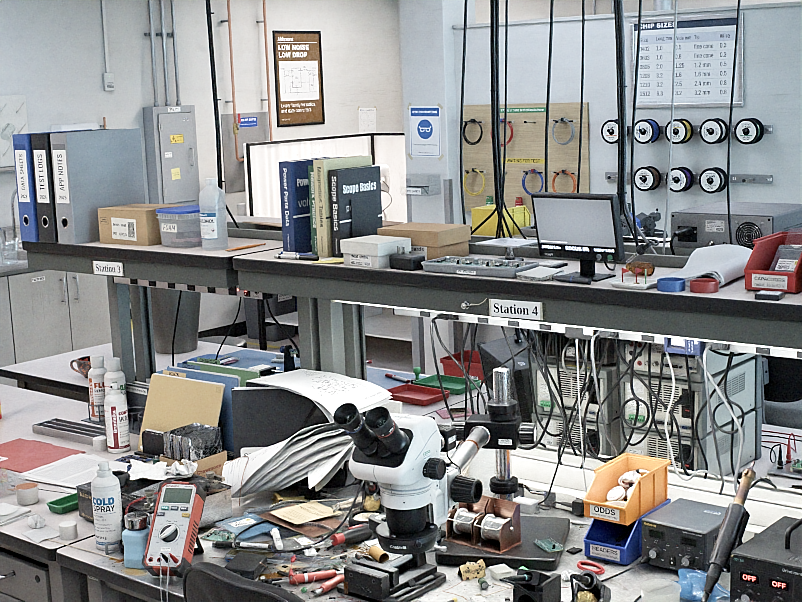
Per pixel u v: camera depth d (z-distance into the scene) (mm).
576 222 2567
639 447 3116
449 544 2691
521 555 2611
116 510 2798
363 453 2255
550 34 2869
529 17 9720
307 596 2507
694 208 2922
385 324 8406
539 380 3279
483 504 2737
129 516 2682
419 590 2487
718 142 5839
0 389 4402
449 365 6629
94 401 3899
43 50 7876
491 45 3002
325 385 3263
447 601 2433
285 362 4322
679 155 6018
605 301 2481
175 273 3323
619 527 2764
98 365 3892
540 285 2574
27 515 3050
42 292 7261
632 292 2439
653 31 5998
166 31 8636
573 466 3015
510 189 6654
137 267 3422
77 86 8099
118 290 3980
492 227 3357
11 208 7697
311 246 3201
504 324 2971
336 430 3086
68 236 3584
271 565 2678
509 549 2648
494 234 3357
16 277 7116
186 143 8703
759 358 3228
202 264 3231
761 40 5667
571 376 3184
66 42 8006
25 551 2886
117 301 3983
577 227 2570
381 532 2323
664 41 5970
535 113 6481
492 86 3019
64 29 7986
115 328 4010
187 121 8694
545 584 2328
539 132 6484
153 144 8509
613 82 6184
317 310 3462
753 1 8552
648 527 2566
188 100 8839
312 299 3443
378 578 2439
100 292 7586
